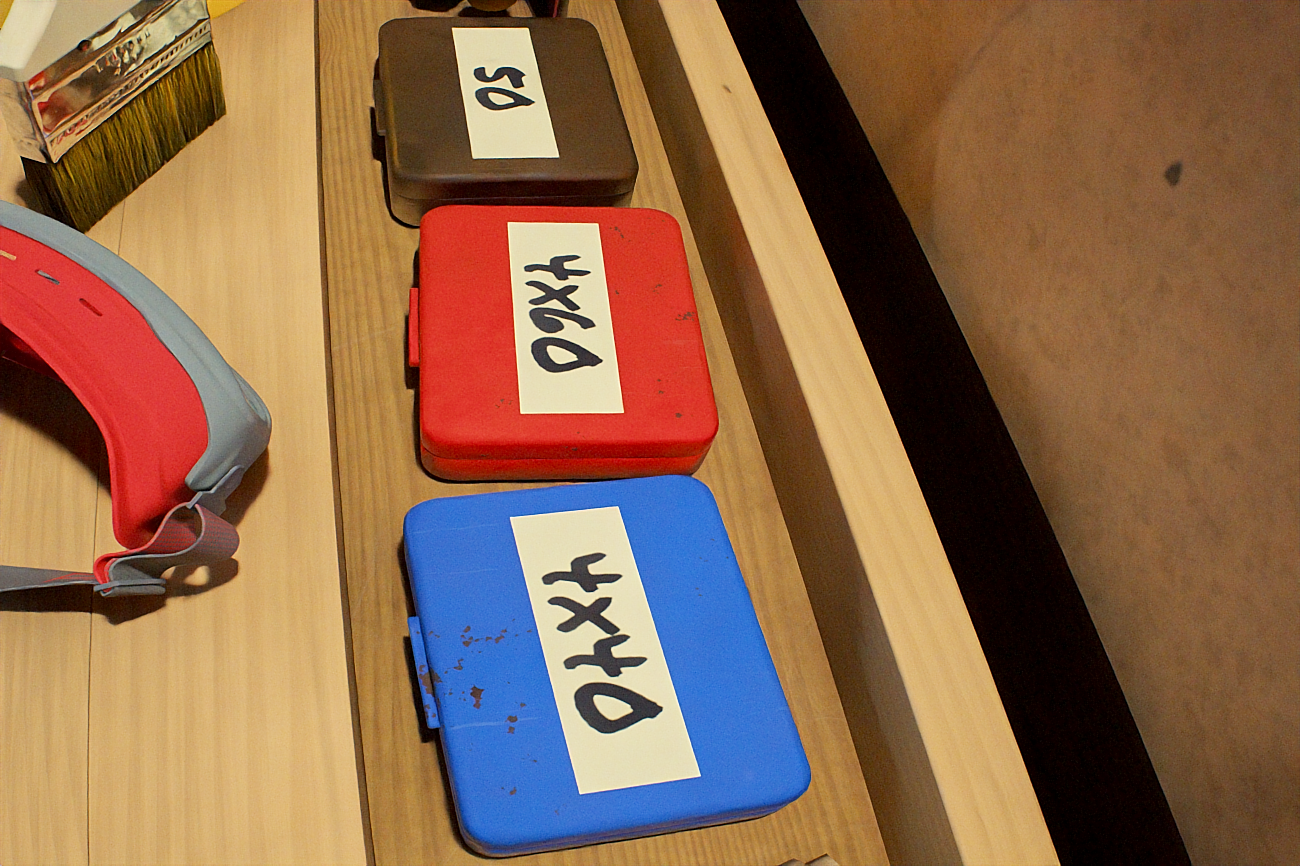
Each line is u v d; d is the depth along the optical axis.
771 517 0.359
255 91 0.385
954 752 0.273
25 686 0.255
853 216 0.457
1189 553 0.258
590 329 0.357
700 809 0.273
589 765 0.276
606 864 0.290
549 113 0.416
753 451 0.373
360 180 0.426
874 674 0.301
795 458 0.345
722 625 0.303
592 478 0.357
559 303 0.362
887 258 0.431
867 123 0.403
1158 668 0.272
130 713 0.255
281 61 0.396
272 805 0.247
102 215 0.341
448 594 0.299
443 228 0.376
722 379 0.389
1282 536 0.229
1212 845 0.253
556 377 0.344
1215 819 0.252
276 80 0.389
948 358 0.392
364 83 0.460
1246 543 0.239
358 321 0.386
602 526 0.316
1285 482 0.227
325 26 0.481
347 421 0.362
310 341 0.324
